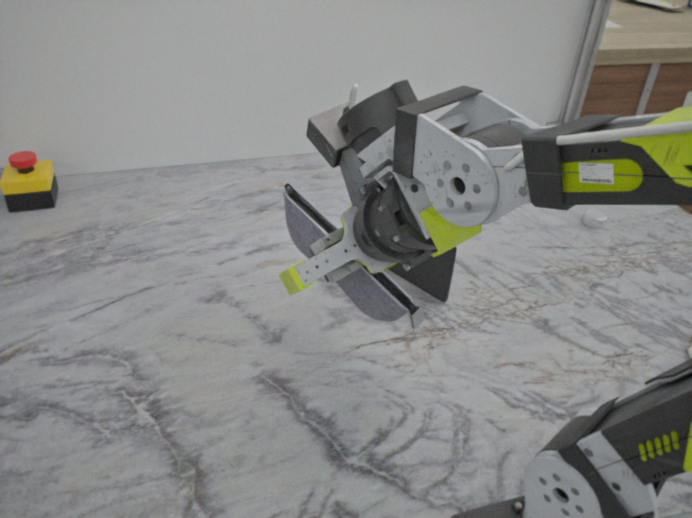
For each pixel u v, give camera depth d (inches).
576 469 14.91
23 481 20.97
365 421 23.90
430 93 44.66
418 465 22.28
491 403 24.96
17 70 35.53
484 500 21.17
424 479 21.79
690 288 32.39
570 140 11.47
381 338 28.01
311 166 42.76
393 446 22.95
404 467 22.18
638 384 26.22
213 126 41.15
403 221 16.81
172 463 21.88
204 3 36.51
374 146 16.05
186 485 21.16
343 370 26.19
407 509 20.76
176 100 39.38
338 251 19.57
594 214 37.39
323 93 42.16
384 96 16.26
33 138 38.04
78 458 21.86
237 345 27.20
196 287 30.61
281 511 20.49
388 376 26.01
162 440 22.71
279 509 20.55
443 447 23.01
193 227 35.34
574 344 28.23
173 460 21.99
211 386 25.08
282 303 29.84
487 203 13.84
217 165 42.26
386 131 16.24
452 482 21.73
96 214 36.09
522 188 13.21
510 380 26.11
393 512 20.64
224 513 20.33
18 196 35.36
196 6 36.47
